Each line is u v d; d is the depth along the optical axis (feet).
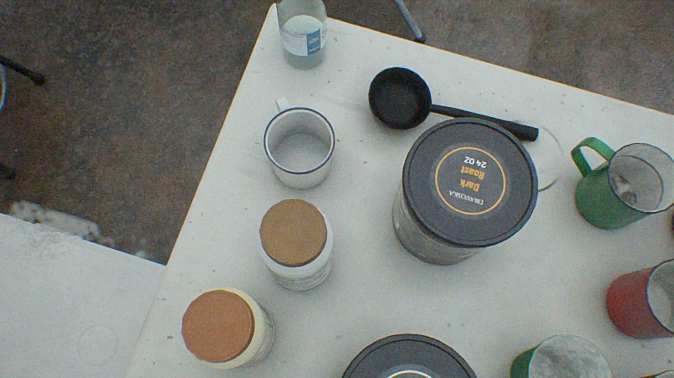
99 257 3.612
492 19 5.562
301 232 1.871
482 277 2.404
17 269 3.580
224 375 2.271
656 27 5.573
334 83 2.646
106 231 4.888
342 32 2.724
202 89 5.286
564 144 2.583
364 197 2.493
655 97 5.358
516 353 2.318
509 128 2.521
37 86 5.259
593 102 2.646
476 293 2.384
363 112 2.608
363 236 2.443
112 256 3.616
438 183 1.957
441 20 5.547
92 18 5.473
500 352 2.318
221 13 5.519
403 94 2.610
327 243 1.955
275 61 2.672
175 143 5.129
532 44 5.492
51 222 4.897
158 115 5.202
